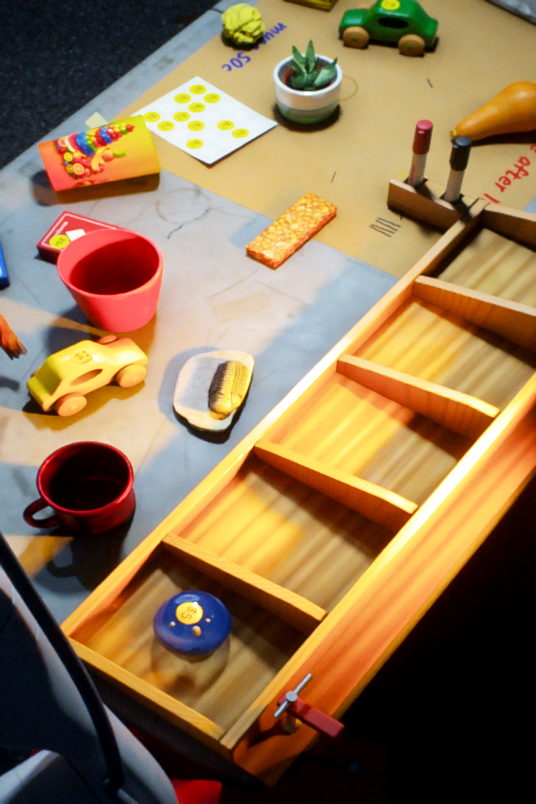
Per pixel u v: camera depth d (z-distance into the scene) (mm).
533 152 1395
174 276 1297
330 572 1087
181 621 1000
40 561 1109
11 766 1714
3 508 1140
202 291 1285
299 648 971
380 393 1192
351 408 1185
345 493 1094
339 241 1322
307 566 1090
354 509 1115
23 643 545
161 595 1076
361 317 1264
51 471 1094
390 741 1728
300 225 1318
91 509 1135
